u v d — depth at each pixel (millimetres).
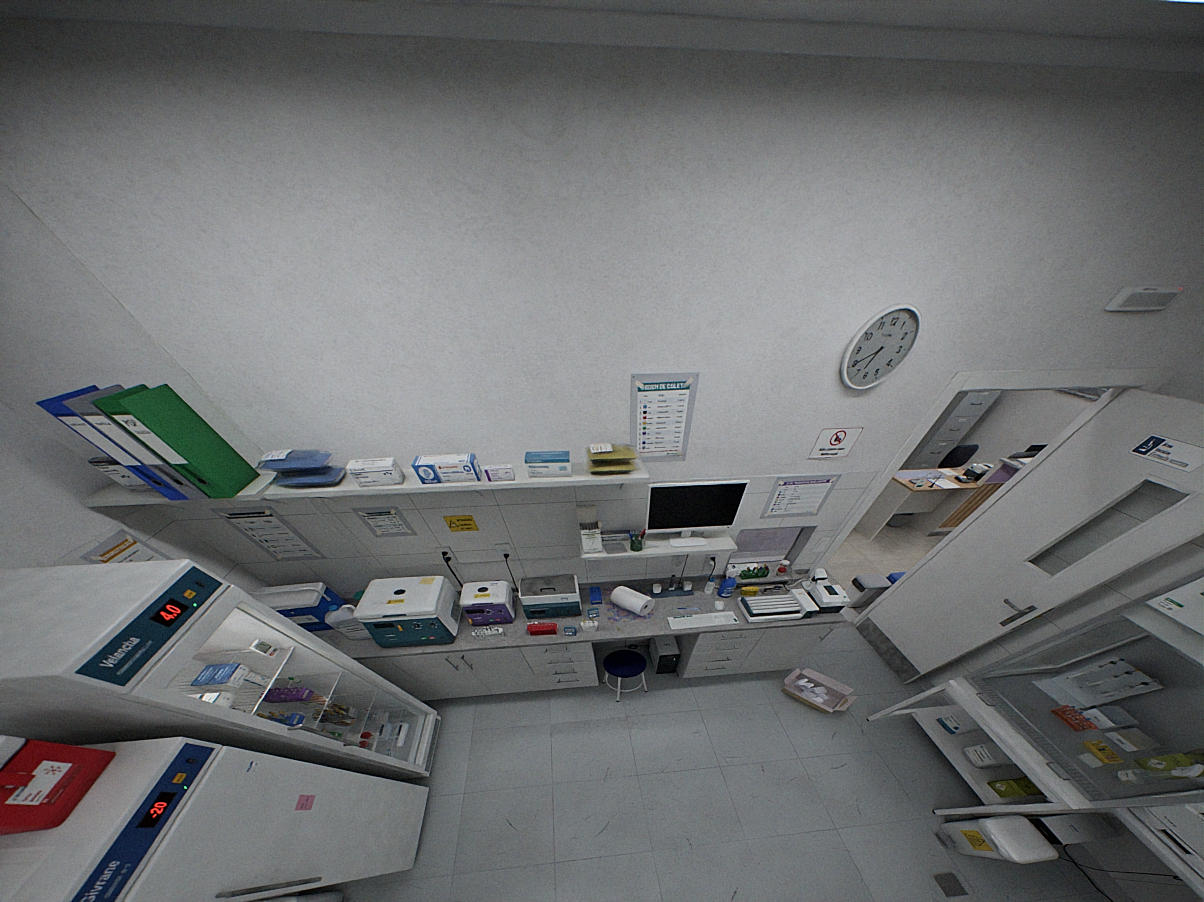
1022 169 934
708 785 2296
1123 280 1168
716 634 2156
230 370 1139
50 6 642
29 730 1020
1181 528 1419
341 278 983
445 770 2360
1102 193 988
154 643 952
